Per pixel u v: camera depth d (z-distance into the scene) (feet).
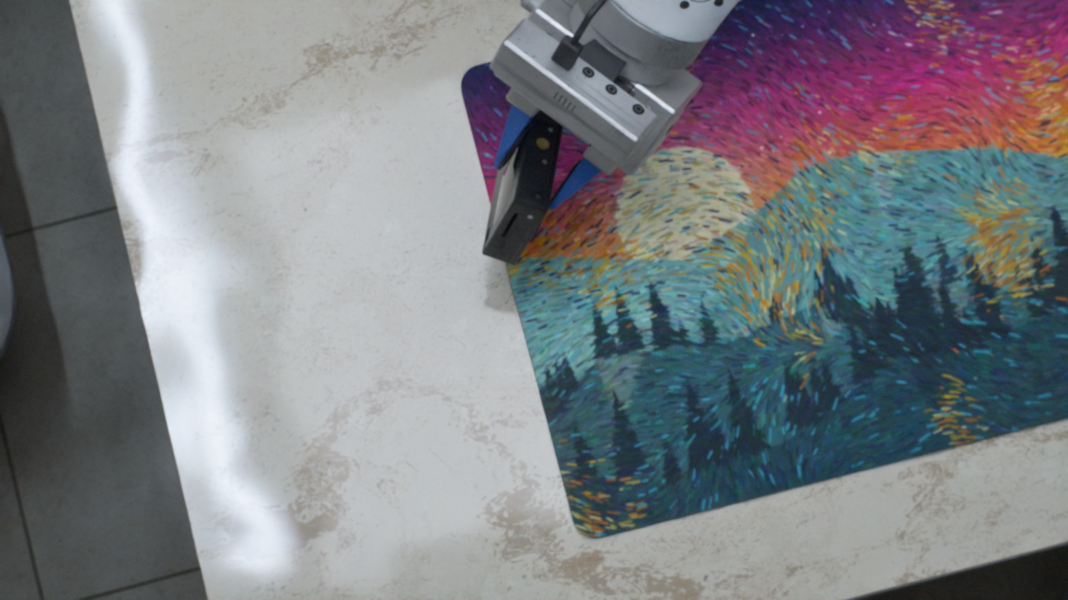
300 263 5.613
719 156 5.655
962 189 5.645
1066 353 5.576
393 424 5.545
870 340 5.578
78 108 8.224
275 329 5.584
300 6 5.727
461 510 5.510
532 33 4.924
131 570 7.937
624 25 4.997
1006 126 5.674
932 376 5.563
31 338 8.077
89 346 8.073
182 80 5.692
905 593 7.943
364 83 5.694
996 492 5.527
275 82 5.692
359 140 5.668
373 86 5.693
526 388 5.563
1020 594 7.946
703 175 5.647
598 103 4.889
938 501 5.523
